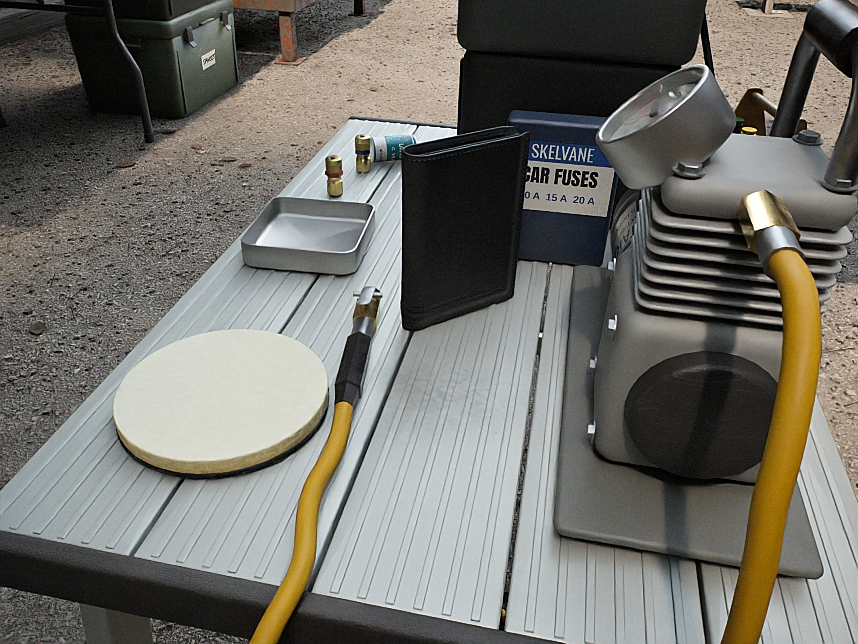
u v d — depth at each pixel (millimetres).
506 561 352
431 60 3041
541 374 476
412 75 2840
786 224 265
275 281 568
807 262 305
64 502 375
